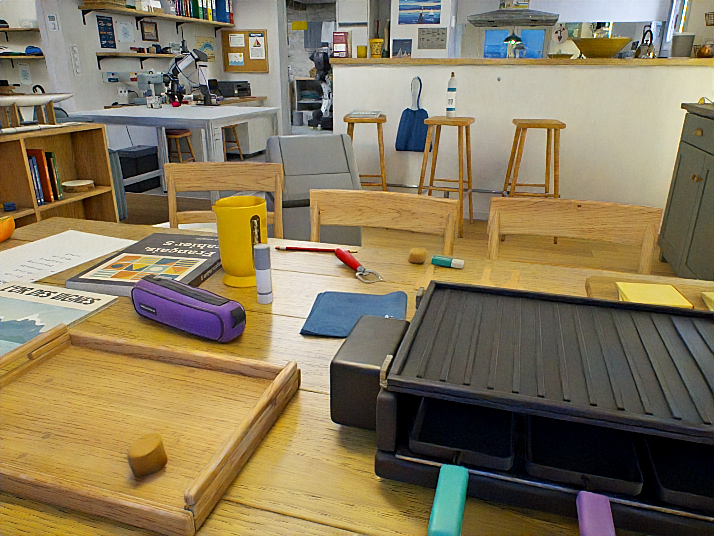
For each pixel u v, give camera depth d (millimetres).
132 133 5140
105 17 5033
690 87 3481
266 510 465
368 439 551
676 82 3493
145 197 4776
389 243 3575
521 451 476
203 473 448
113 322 799
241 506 467
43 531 440
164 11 5536
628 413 403
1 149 2583
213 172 1845
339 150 2170
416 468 469
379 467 479
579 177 3856
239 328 745
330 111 10942
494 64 3742
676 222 2990
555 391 442
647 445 462
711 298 806
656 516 419
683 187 2934
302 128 10133
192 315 737
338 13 5915
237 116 3761
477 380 457
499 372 469
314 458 524
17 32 7655
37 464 506
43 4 4547
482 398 428
